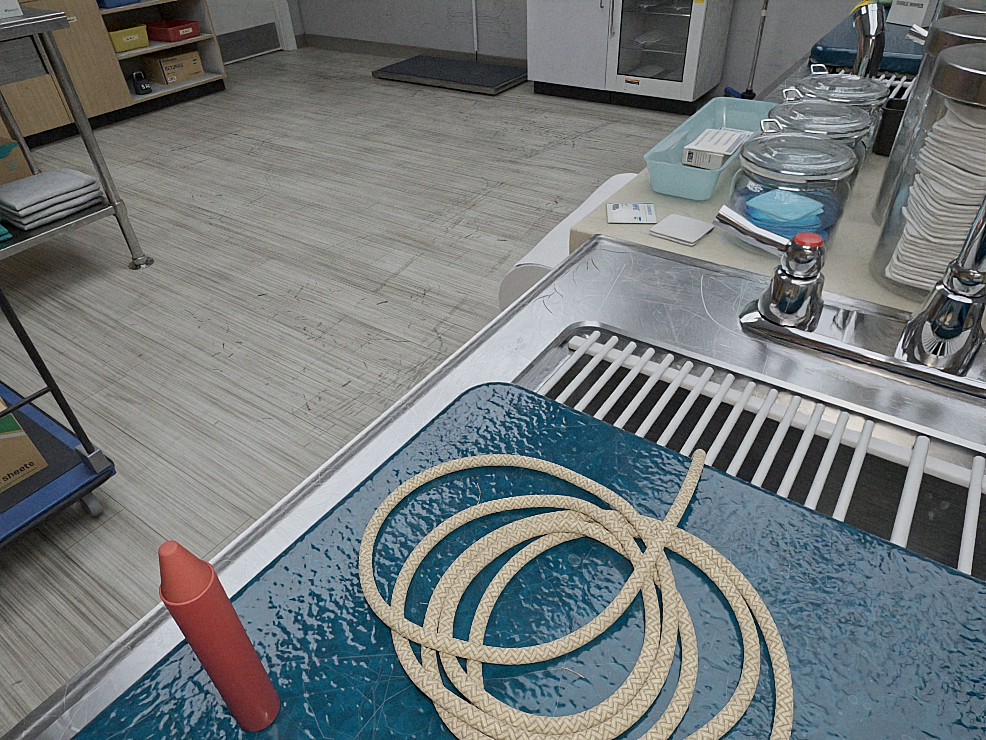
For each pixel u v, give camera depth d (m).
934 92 0.482
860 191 0.716
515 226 2.733
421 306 2.268
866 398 0.450
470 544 0.332
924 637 0.283
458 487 0.363
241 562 0.364
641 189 0.746
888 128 0.773
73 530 1.548
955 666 0.273
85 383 2.001
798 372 0.475
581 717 0.256
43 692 1.240
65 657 1.294
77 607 1.383
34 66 2.068
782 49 3.673
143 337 2.189
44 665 1.283
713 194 0.708
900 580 0.306
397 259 2.547
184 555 0.206
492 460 0.371
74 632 1.337
